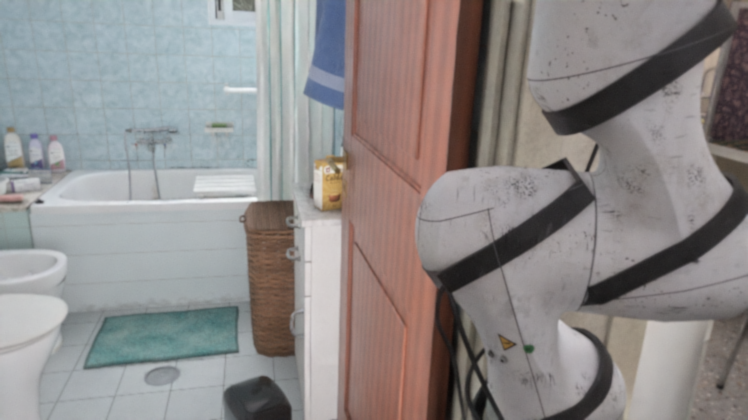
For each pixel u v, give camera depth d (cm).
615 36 33.4
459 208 40.6
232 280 283.4
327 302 178.8
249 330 260.8
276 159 253.8
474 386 86.2
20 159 301.8
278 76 247.2
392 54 110.3
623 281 38.2
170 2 300.7
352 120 147.5
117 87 308.1
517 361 42.3
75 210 256.3
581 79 35.1
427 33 92.1
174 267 274.9
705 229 36.5
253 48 316.6
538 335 41.1
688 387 197.0
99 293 271.1
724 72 313.4
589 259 38.4
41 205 253.5
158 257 271.7
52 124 307.1
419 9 93.9
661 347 184.4
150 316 267.4
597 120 35.4
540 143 72.2
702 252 36.6
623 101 34.3
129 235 265.4
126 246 266.8
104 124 312.6
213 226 272.6
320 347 183.3
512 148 72.9
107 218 260.9
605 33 33.6
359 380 153.1
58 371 225.7
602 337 85.9
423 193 94.0
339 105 188.8
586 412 41.8
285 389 219.3
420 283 97.4
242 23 316.2
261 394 176.3
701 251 36.6
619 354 86.1
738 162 345.0
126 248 267.0
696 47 33.2
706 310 38.9
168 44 306.8
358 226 144.6
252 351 244.0
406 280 105.5
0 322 175.2
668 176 35.6
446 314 91.5
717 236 36.7
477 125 99.5
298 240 196.8
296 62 255.5
